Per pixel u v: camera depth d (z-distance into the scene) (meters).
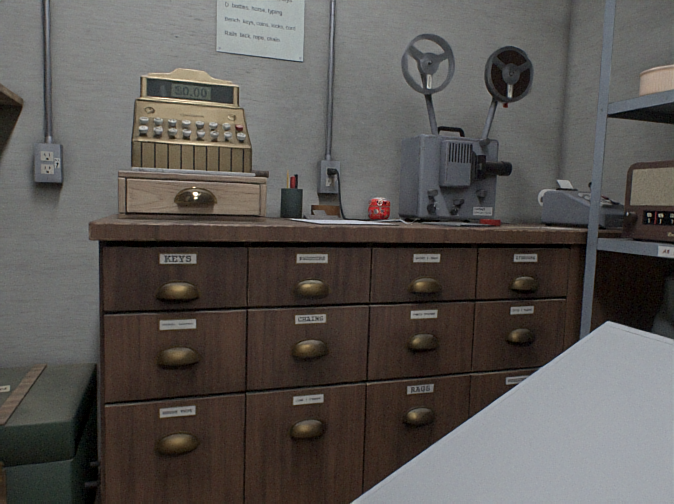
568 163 2.173
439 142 1.681
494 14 2.047
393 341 1.352
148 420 1.173
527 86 1.728
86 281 1.672
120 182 1.235
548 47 2.142
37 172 1.557
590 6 2.062
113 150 1.659
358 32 1.878
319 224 1.302
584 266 1.529
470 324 1.422
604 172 1.995
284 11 1.784
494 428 1.052
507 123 2.115
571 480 0.854
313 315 1.273
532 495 0.863
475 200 1.746
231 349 1.218
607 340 1.139
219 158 1.387
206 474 1.228
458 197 1.724
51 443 1.224
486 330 1.441
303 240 1.227
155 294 1.149
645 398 0.940
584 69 2.091
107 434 1.148
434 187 1.692
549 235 1.453
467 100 2.046
